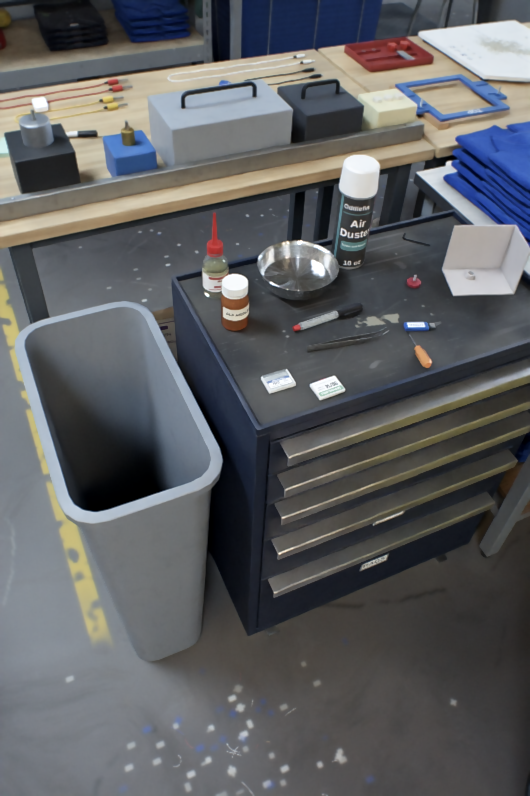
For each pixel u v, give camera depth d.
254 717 1.574
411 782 1.492
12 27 3.073
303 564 1.411
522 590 1.819
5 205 1.312
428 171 1.609
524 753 1.540
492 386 1.140
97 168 1.482
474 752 1.538
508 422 1.319
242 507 1.235
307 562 1.414
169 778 1.479
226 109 1.436
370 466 1.152
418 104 1.707
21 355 1.280
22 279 1.434
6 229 1.316
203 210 1.510
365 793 1.474
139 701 1.587
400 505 1.328
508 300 1.244
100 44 2.951
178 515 1.160
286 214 2.997
